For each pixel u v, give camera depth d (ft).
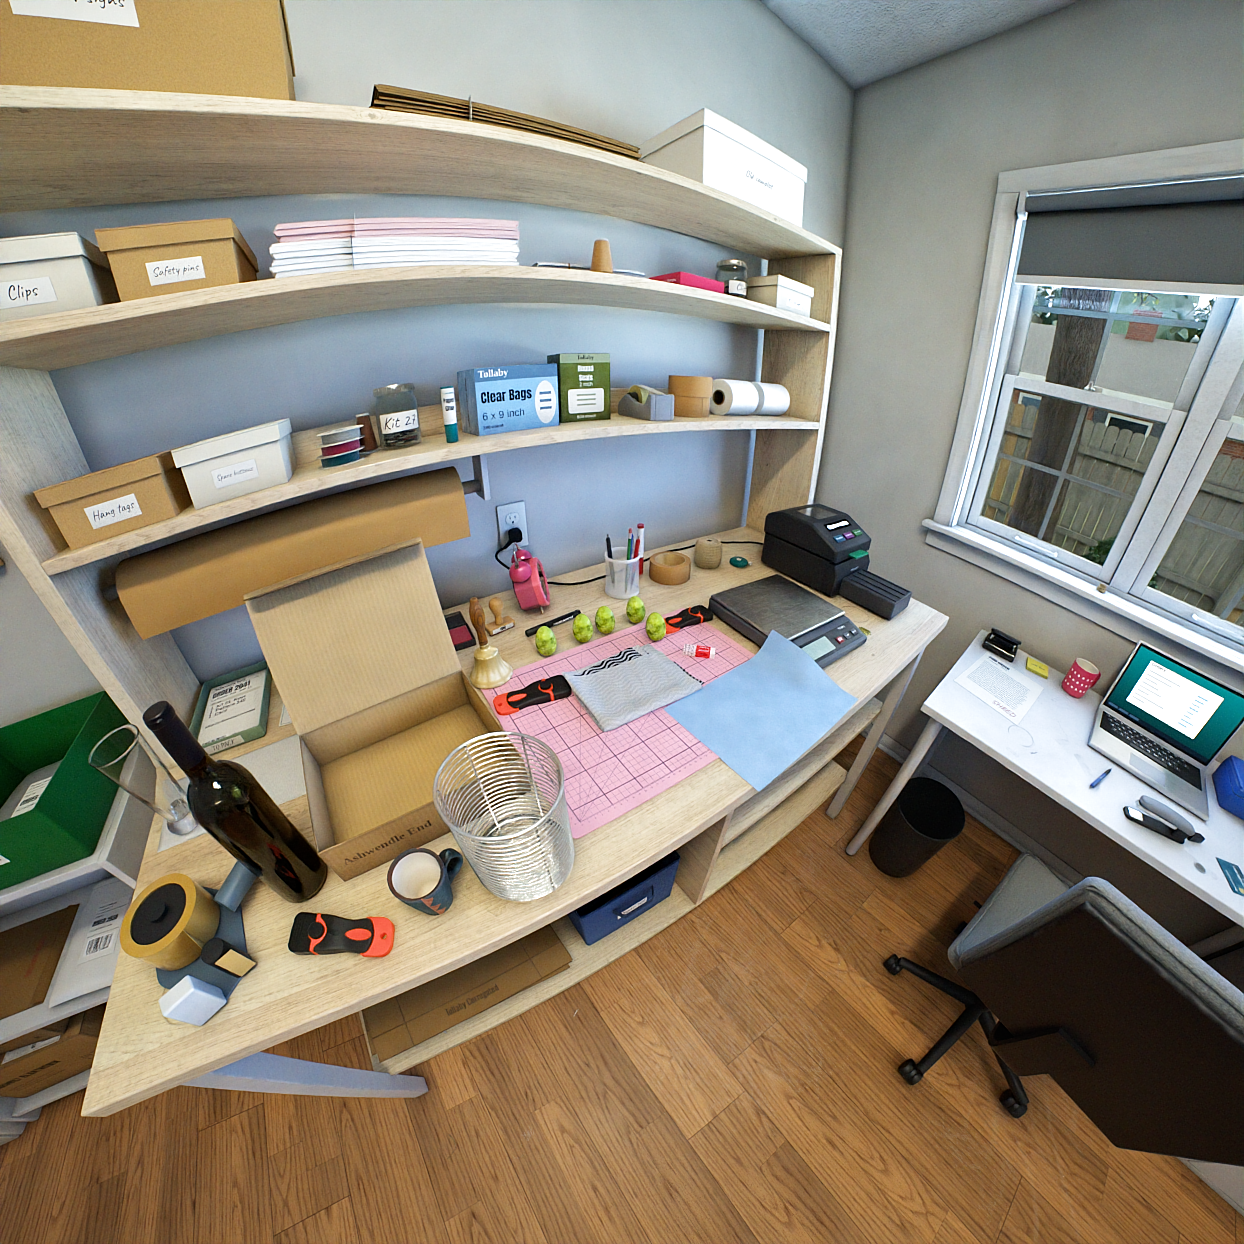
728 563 3.885
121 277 0.854
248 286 1.102
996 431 3.398
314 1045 2.369
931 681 4.750
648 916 3.210
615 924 2.994
